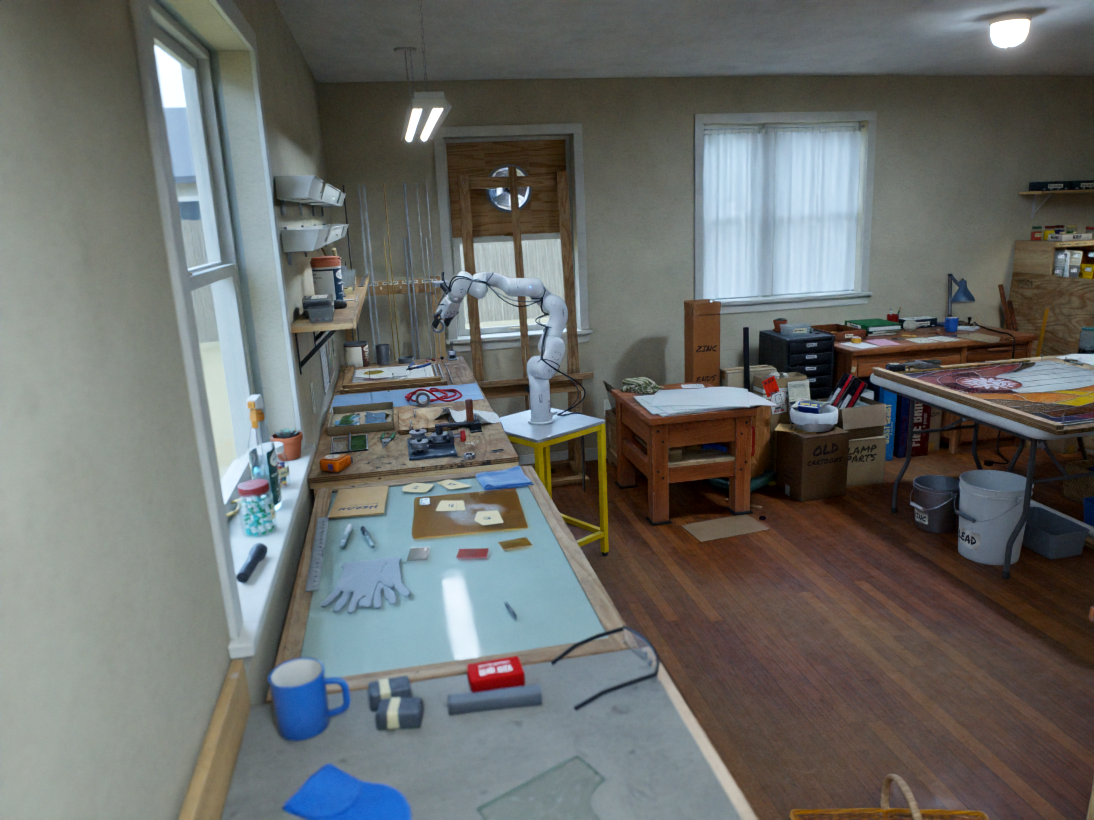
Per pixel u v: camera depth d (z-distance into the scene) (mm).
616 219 5013
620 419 4690
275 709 1187
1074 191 5384
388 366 4178
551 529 2053
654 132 4930
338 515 2200
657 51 4034
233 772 1128
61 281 764
